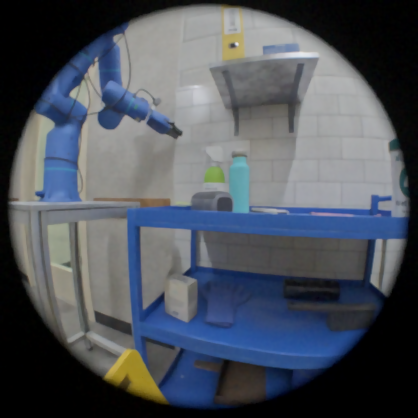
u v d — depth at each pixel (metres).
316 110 0.722
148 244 0.999
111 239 1.079
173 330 0.461
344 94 0.681
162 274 0.980
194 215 0.390
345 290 0.650
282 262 0.789
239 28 0.521
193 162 0.895
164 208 0.612
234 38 0.527
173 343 0.419
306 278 0.737
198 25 0.868
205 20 0.855
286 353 0.342
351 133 0.684
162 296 0.607
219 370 0.608
